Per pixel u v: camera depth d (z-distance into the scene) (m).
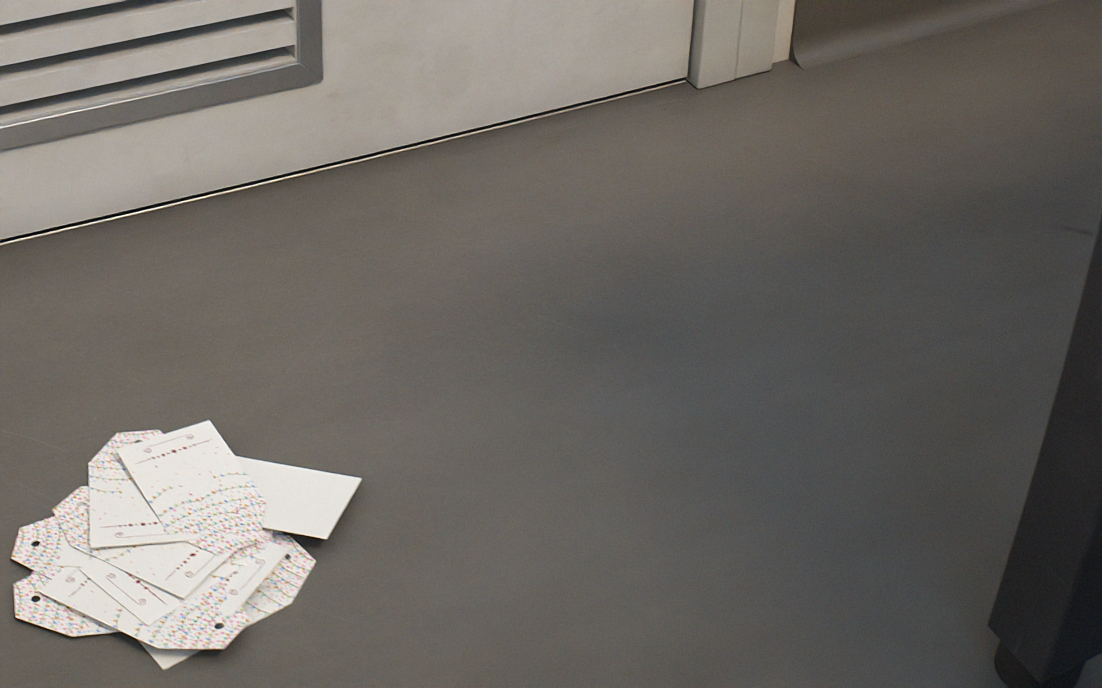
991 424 1.013
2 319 1.138
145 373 1.087
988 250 1.178
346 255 1.198
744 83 1.399
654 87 1.394
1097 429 0.739
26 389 1.073
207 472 0.988
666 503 0.969
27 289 1.168
